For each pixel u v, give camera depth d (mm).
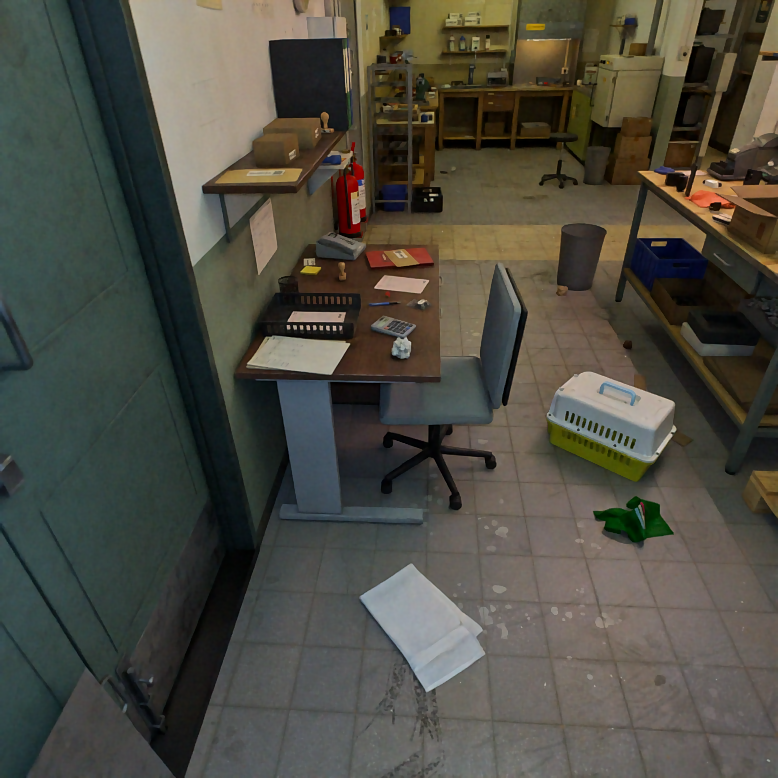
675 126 6544
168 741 1505
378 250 2729
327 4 3126
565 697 1627
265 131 1885
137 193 1315
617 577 1974
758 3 7321
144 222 1350
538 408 2842
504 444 2605
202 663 1687
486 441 2626
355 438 2662
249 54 1882
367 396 2840
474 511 2252
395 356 1857
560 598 1906
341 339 1964
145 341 1423
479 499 2308
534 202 6063
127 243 1330
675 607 1869
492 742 1529
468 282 4233
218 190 1509
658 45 6323
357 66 4529
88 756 1107
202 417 1700
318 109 2198
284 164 1700
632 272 3672
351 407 2878
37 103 1018
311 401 1887
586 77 8278
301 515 2202
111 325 1270
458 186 6712
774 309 2893
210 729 1570
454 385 2192
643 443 2259
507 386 2000
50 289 1063
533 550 2081
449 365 2324
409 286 2345
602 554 2060
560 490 2344
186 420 1675
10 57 951
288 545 2121
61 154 1087
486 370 2144
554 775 1460
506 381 2010
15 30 961
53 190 1066
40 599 1053
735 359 2642
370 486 2384
